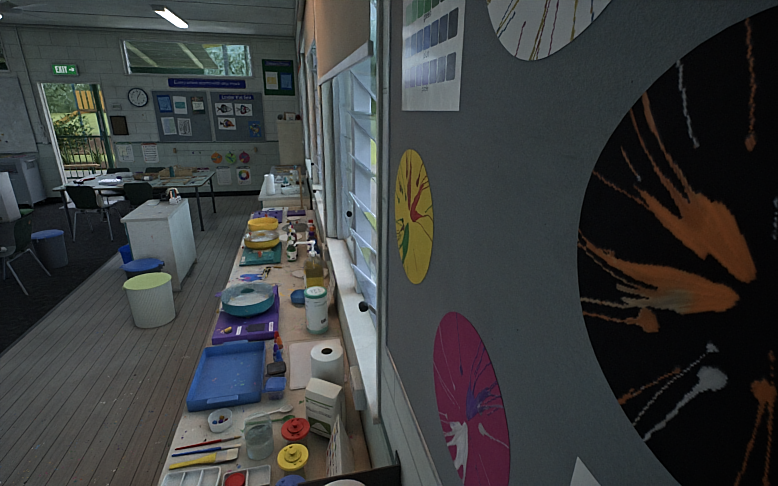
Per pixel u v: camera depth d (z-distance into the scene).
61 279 4.192
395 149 0.620
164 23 6.208
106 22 6.187
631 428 0.198
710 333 0.155
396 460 0.815
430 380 0.520
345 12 0.984
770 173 0.132
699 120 0.154
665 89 0.168
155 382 2.681
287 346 1.773
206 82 7.237
